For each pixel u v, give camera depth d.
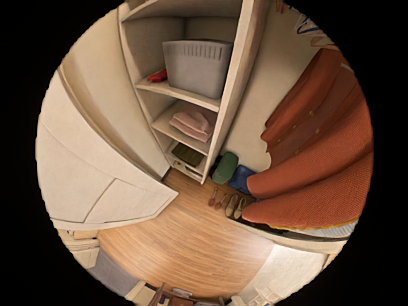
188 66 0.227
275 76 0.367
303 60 0.197
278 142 0.403
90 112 0.219
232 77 0.183
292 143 0.326
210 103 0.282
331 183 0.071
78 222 0.106
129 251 0.696
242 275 0.637
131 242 0.786
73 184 0.103
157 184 0.544
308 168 0.141
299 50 0.169
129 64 0.253
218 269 0.727
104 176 0.208
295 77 0.299
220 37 0.317
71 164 0.094
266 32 0.192
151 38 0.233
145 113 0.516
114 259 0.506
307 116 0.220
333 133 0.082
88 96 0.177
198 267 0.739
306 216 0.097
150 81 0.346
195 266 0.745
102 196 0.215
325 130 0.136
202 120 0.560
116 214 0.337
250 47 0.157
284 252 0.759
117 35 0.106
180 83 0.292
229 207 1.127
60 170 0.061
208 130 0.556
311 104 0.207
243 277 0.611
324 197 0.075
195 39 0.260
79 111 0.079
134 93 0.391
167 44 0.175
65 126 0.058
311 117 0.218
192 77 0.256
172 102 0.694
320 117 0.173
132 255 0.673
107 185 0.231
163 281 0.516
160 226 0.989
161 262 0.718
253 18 0.062
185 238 0.951
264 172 0.303
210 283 0.574
